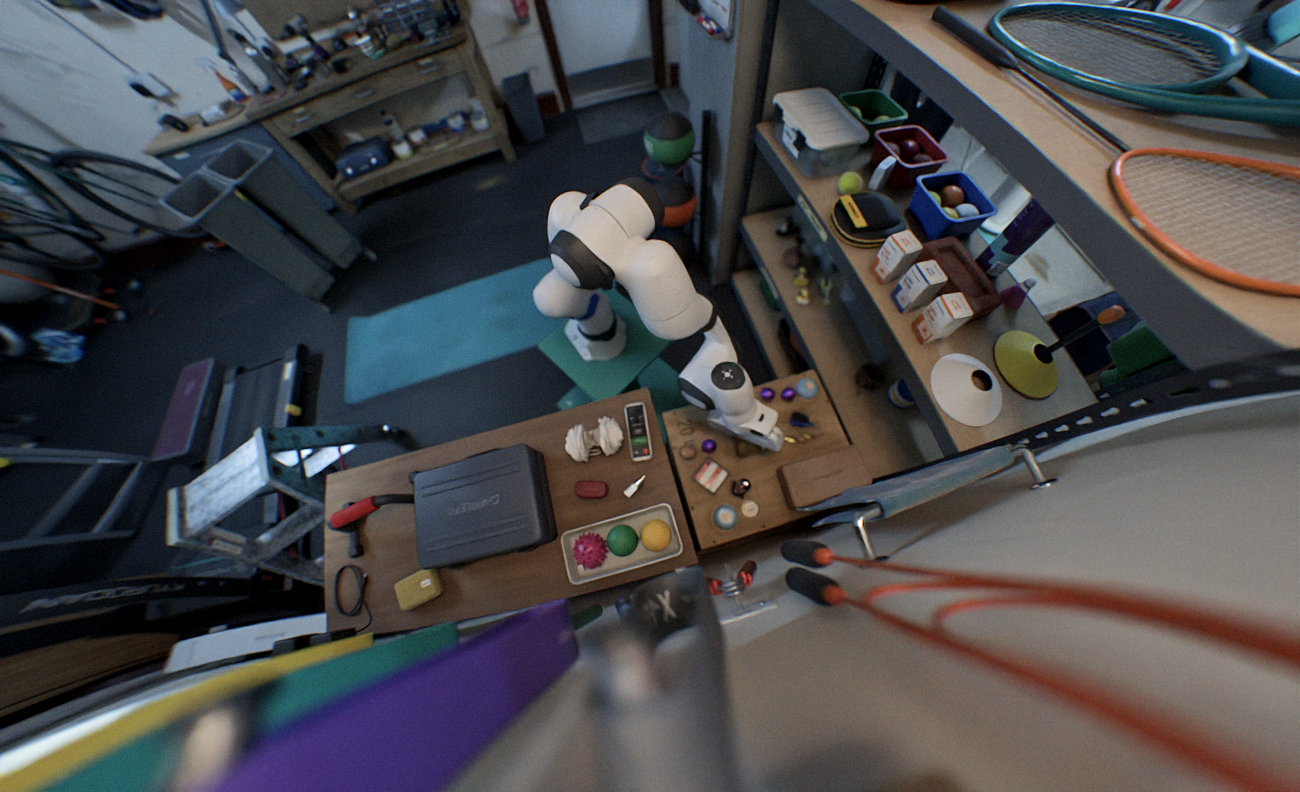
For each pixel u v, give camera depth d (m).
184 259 2.659
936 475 0.449
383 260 2.325
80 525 1.704
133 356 2.232
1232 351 0.278
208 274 2.528
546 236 2.261
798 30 0.914
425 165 2.431
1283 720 0.092
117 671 1.269
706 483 0.997
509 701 0.180
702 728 0.075
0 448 1.378
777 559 0.707
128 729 0.170
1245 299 0.282
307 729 0.084
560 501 0.774
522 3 2.045
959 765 0.099
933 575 0.170
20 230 2.313
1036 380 0.691
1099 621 0.138
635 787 0.062
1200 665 0.107
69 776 0.117
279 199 1.666
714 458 1.032
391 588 0.718
